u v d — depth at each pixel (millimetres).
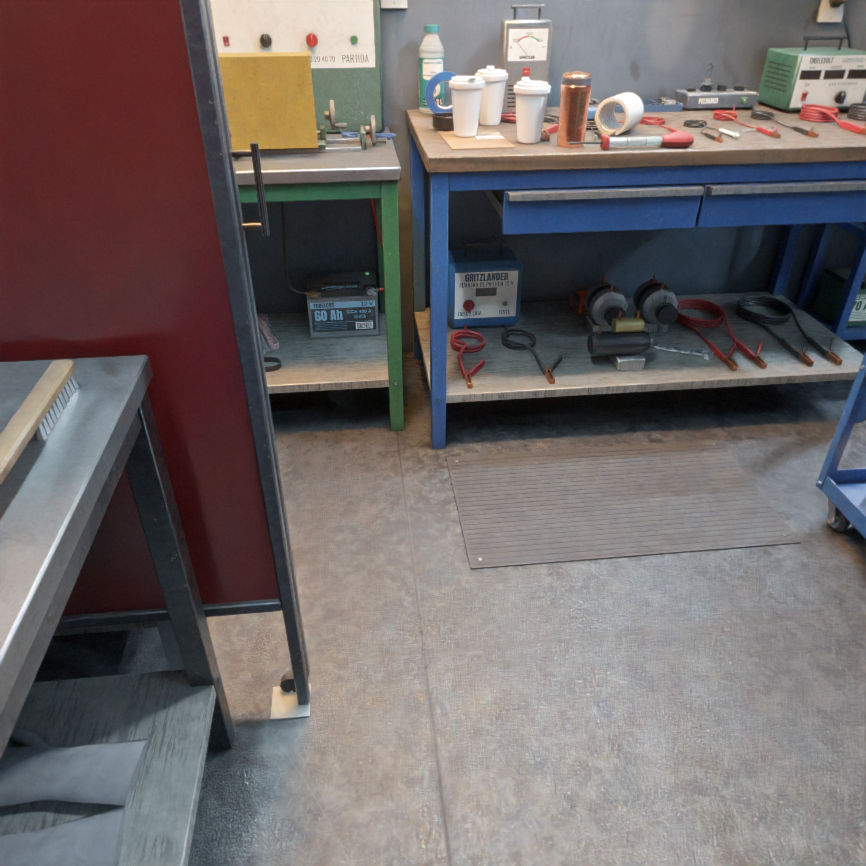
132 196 915
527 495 2085
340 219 2547
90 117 860
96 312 994
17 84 833
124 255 955
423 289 2658
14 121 853
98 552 1227
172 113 867
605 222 1939
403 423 2364
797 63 2203
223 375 1068
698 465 2208
